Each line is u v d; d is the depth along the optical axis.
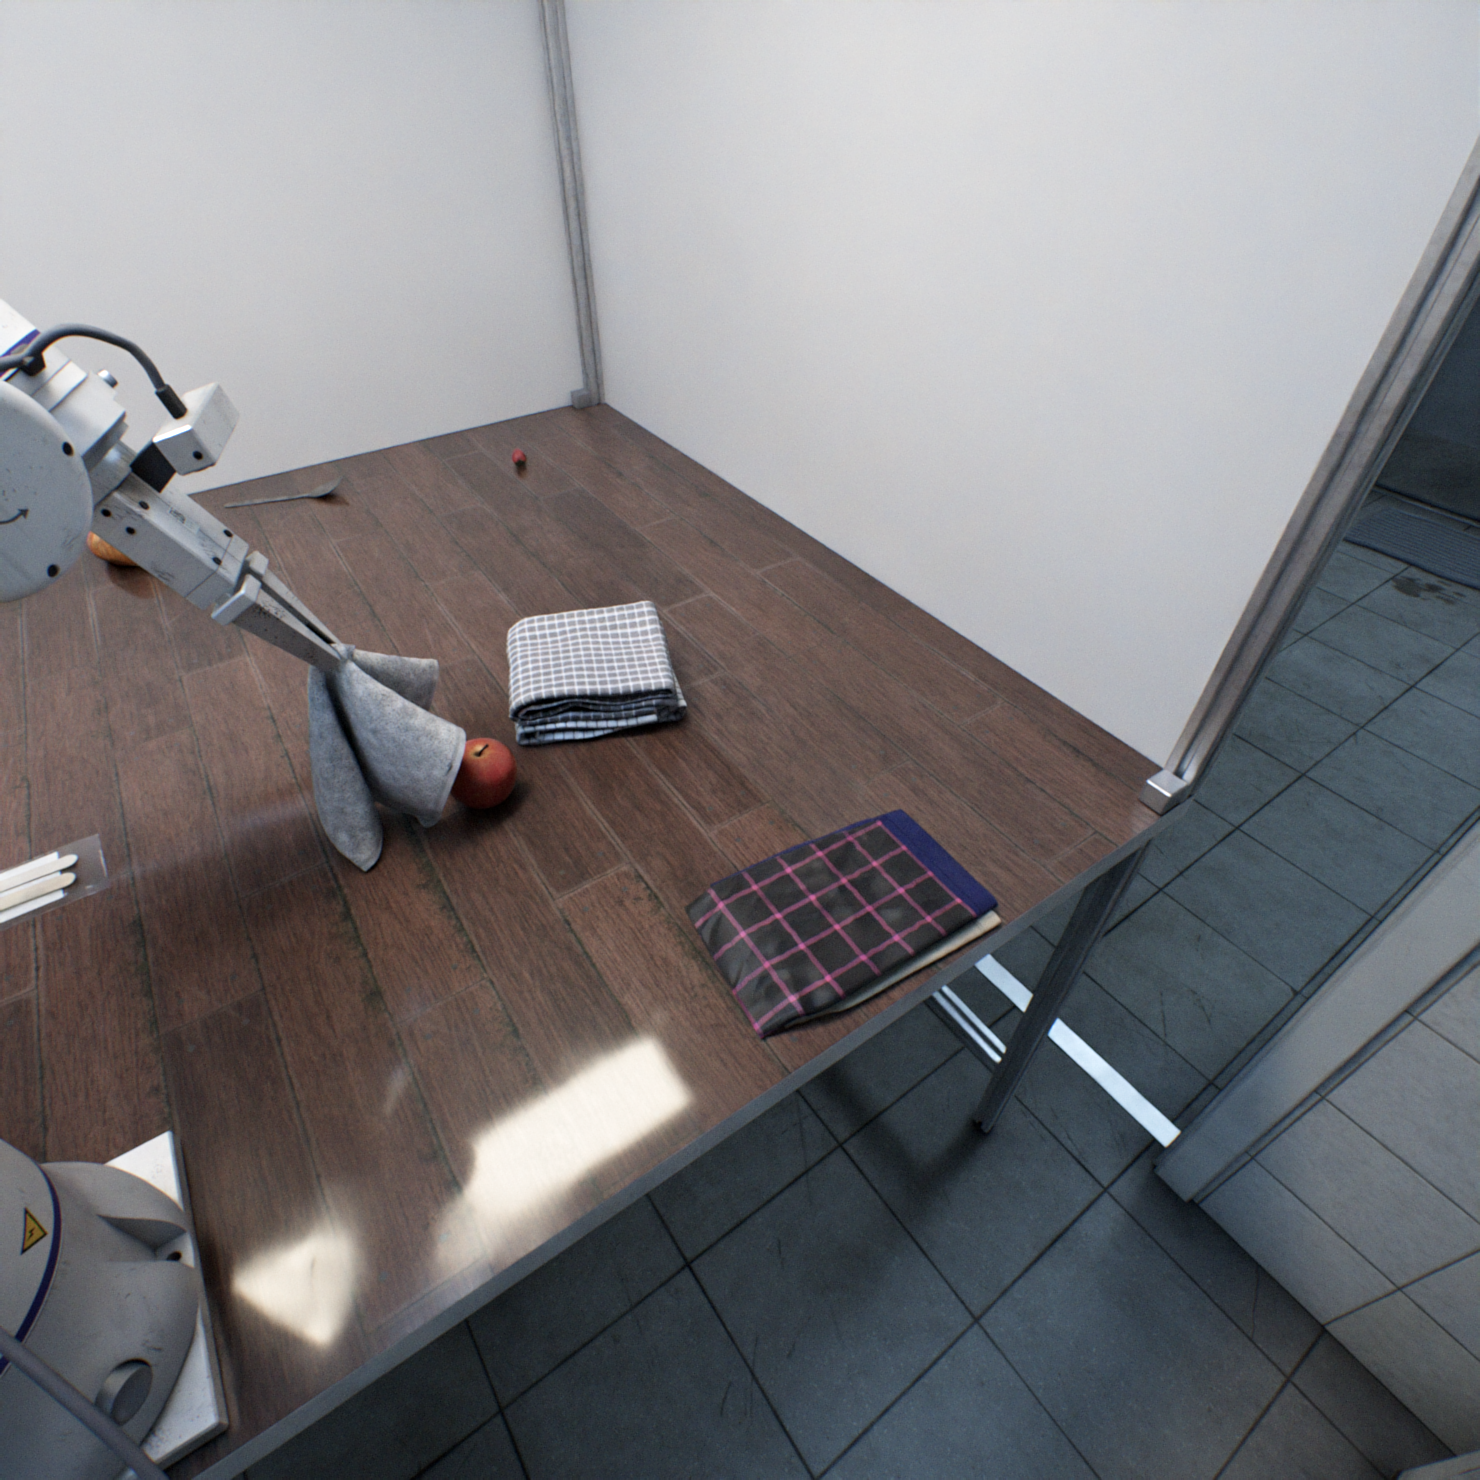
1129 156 0.626
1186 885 1.738
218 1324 0.474
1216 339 0.625
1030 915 0.706
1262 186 0.562
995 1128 1.363
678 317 1.240
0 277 1.025
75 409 0.478
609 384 1.522
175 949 0.664
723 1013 0.623
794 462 1.139
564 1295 1.186
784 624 1.010
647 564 1.117
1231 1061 1.447
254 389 1.251
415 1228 0.512
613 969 0.652
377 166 1.180
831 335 0.979
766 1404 1.092
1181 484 0.692
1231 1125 1.129
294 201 1.149
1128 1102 1.392
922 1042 1.477
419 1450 1.056
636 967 0.653
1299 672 2.290
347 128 1.136
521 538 1.172
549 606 1.040
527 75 1.219
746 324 1.108
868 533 1.065
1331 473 0.571
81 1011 0.623
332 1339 0.469
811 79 0.853
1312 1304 1.151
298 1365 0.460
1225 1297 1.181
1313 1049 0.970
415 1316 0.478
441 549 1.149
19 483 0.350
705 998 0.633
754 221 1.013
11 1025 0.614
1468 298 0.489
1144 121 0.608
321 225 1.182
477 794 0.742
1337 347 0.562
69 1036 0.608
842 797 0.792
